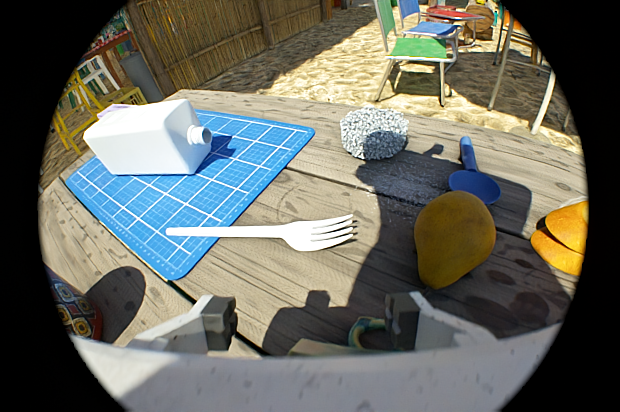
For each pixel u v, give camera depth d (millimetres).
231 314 101
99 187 375
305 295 210
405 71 2022
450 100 1588
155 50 2018
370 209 265
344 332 185
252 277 229
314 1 3708
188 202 311
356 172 308
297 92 1994
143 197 334
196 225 281
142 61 2045
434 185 275
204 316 90
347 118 336
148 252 263
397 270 213
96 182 388
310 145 364
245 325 199
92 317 194
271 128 410
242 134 411
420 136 342
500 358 51
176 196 323
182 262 248
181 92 639
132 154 331
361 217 259
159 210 309
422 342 90
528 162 278
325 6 3832
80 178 411
